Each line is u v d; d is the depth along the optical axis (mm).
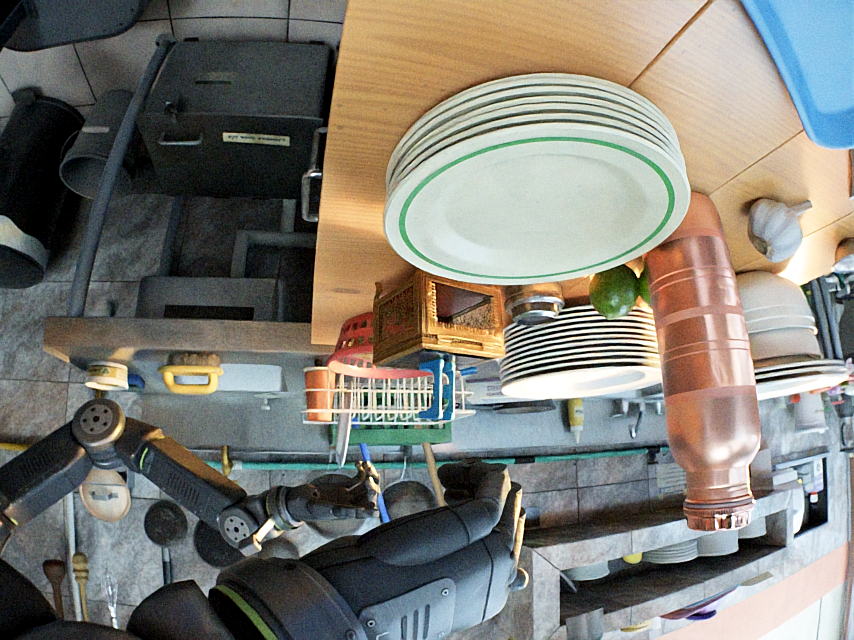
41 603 76
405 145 231
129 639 81
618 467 1643
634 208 268
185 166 1010
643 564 1587
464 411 891
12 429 1042
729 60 177
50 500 505
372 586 139
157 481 586
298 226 1485
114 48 844
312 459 1337
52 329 643
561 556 1182
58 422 1107
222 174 1073
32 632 65
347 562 141
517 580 220
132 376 925
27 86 838
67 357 731
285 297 934
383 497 1327
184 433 1222
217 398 1275
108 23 583
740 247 402
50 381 1122
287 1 849
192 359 764
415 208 258
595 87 190
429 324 405
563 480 1563
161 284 843
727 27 156
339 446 897
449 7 166
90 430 552
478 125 203
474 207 278
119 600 1049
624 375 657
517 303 495
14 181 853
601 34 177
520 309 494
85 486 1071
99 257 1250
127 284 1267
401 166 234
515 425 1536
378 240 399
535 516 1495
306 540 1276
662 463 1711
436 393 433
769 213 293
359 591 137
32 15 471
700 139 249
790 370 367
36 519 1012
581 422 1552
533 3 162
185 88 849
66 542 1034
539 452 1559
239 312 881
